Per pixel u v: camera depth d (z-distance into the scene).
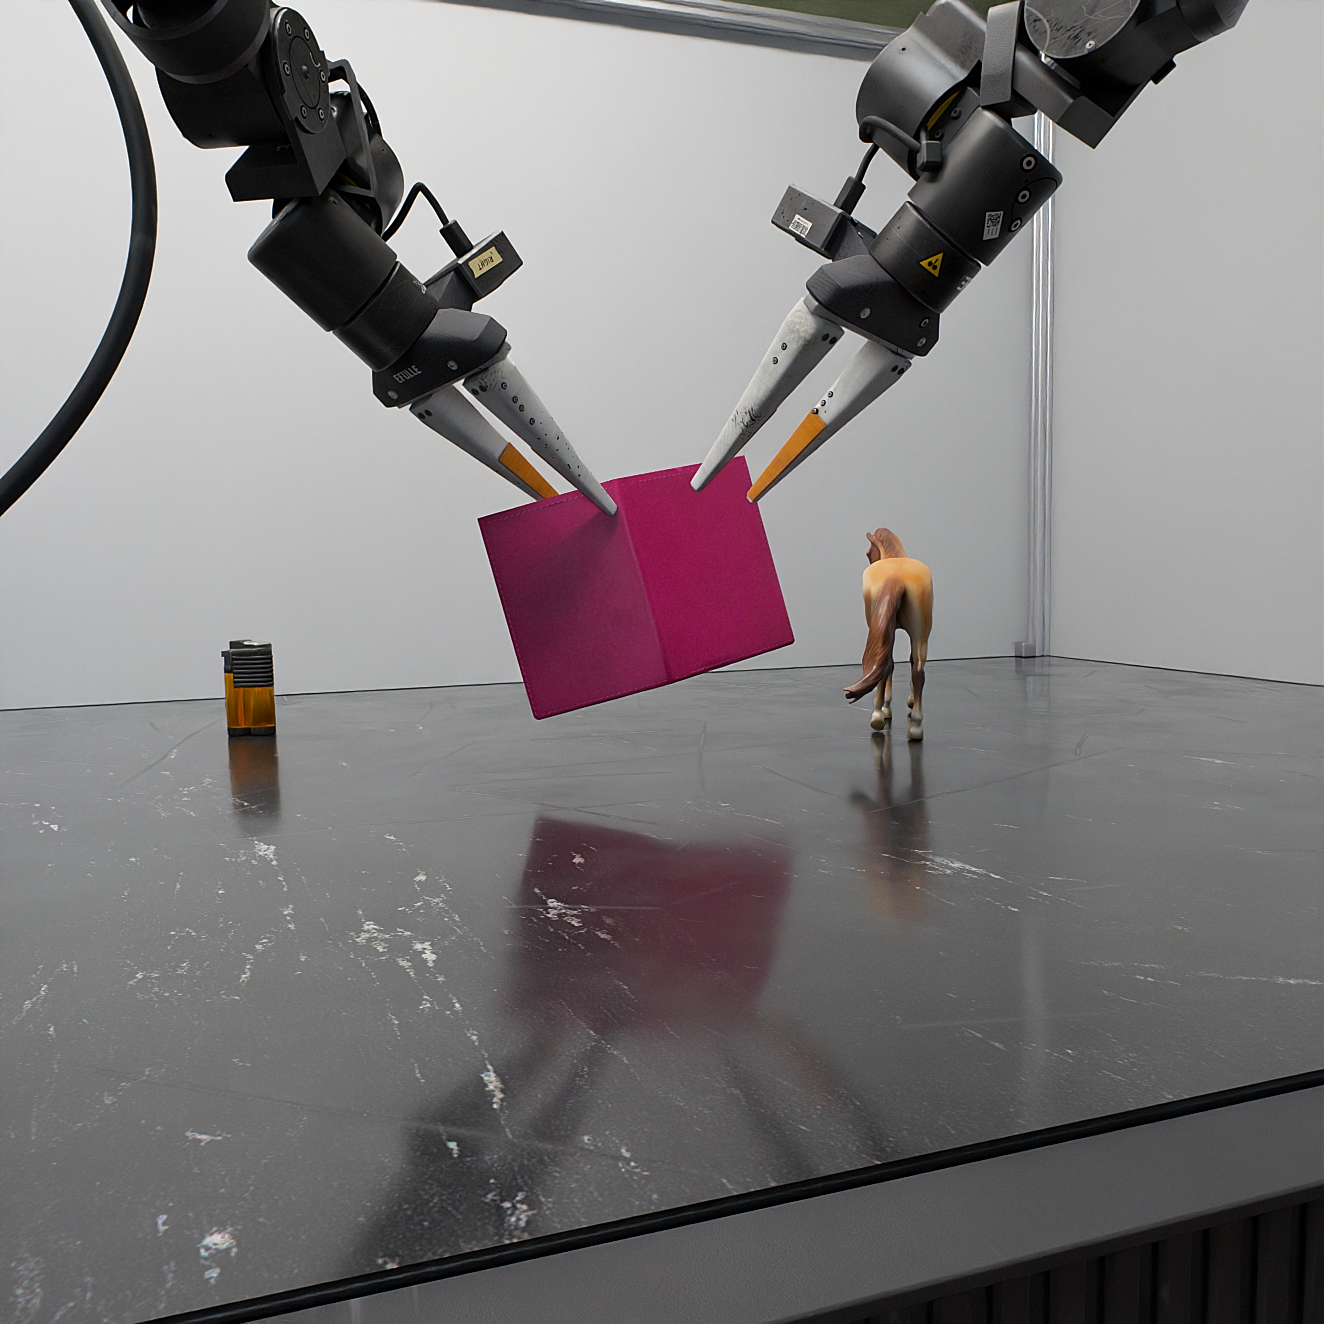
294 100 0.468
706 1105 0.240
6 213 0.982
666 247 1.176
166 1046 0.276
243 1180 0.214
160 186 1.019
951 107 0.515
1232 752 0.659
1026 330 1.325
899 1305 0.182
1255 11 1.015
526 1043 0.273
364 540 1.102
